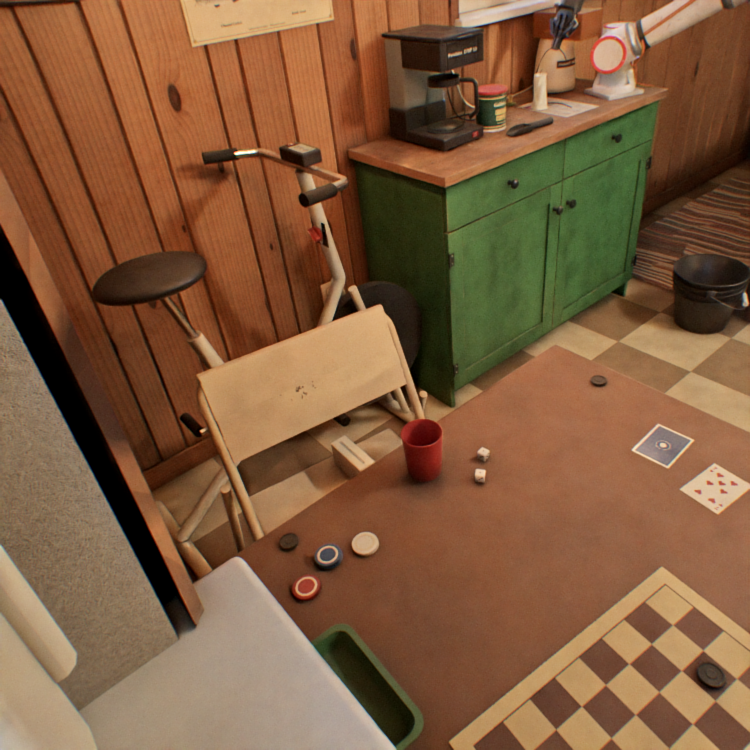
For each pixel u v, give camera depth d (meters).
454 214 1.856
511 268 2.165
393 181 1.961
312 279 2.158
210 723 0.288
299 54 1.812
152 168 1.668
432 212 1.880
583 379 1.207
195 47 1.621
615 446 1.052
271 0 1.696
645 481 0.984
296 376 1.272
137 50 1.537
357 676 0.763
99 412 0.248
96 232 1.639
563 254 2.331
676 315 2.575
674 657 0.752
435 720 0.718
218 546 1.853
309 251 2.104
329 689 0.296
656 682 0.730
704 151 3.687
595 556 0.879
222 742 0.281
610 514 0.936
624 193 2.456
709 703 0.708
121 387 1.856
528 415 1.133
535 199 2.086
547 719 0.706
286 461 2.125
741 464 0.997
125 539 0.277
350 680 0.760
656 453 1.031
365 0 1.882
